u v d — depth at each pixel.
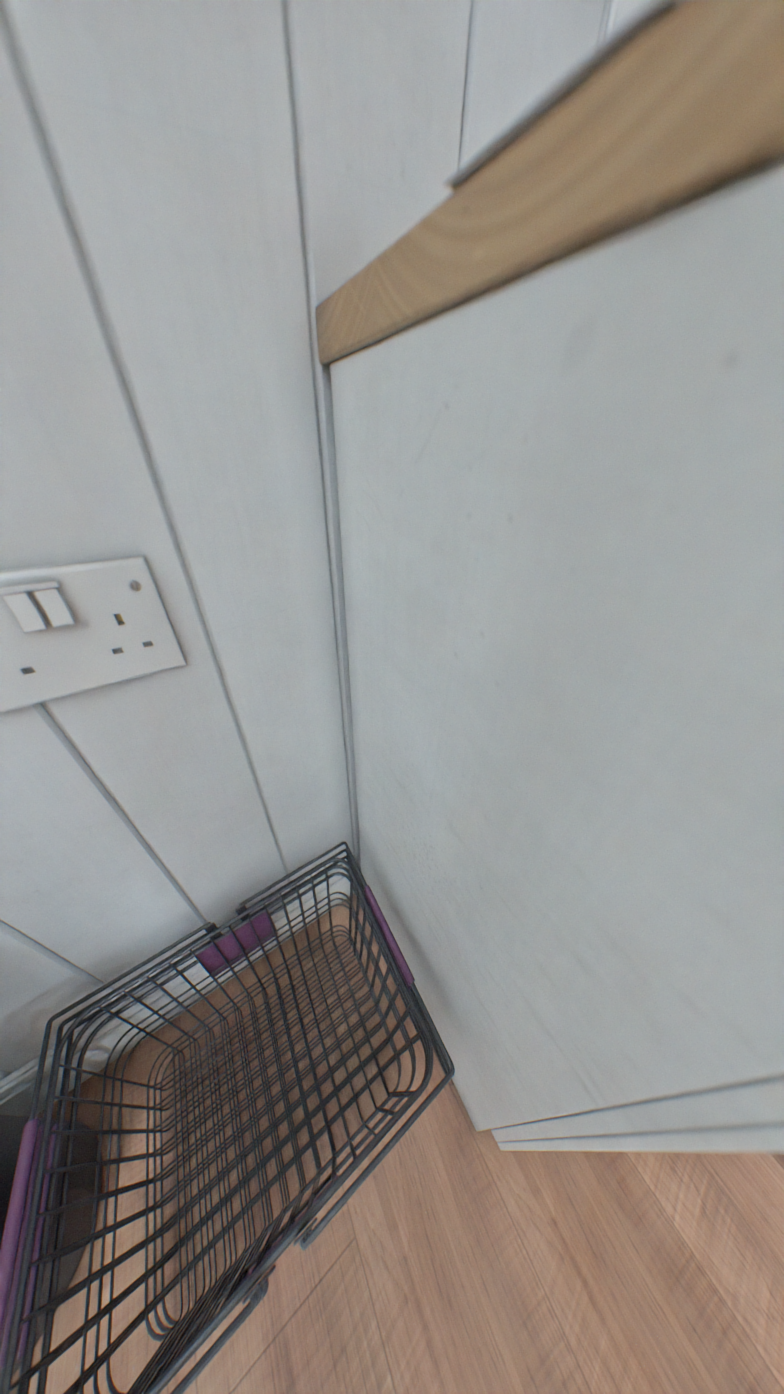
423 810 0.314
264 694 0.360
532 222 0.104
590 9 0.236
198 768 0.359
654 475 0.098
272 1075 0.471
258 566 0.293
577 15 0.234
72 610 0.230
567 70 0.246
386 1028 0.519
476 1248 0.397
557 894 0.184
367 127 0.204
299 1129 0.462
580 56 0.246
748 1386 0.340
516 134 0.103
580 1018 0.197
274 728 0.391
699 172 0.074
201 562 0.267
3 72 0.140
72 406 0.193
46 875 0.322
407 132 0.215
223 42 0.164
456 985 0.369
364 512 0.254
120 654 0.259
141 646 0.264
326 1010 0.561
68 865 0.329
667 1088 0.156
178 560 0.258
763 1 0.062
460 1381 0.340
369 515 0.249
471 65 0.218
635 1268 0.389
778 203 0.068
